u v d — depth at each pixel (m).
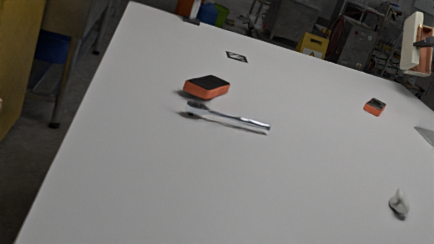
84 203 0.501
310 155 0.888
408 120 1.496
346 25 4.893
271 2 4.788
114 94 0.772
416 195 0.930
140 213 0.525
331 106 1.263
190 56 1.139
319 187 0.778
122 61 0.921
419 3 8.915
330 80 1.549
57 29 1.683
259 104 1.031
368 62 5.419
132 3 1.373
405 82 5.825
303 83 1.362
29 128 1.780
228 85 0.993
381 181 0.920
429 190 0.988
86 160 0.573
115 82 0.817
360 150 1.035
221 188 0.645
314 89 1.353
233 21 5.337
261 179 0.718
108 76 0.827
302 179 0.779
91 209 0.497
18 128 1.750
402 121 1.450
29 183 1.504
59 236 0.444
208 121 0.832
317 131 1.030
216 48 1.309
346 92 1.488
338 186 0.813
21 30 1.399
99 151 0.602
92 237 0.461
